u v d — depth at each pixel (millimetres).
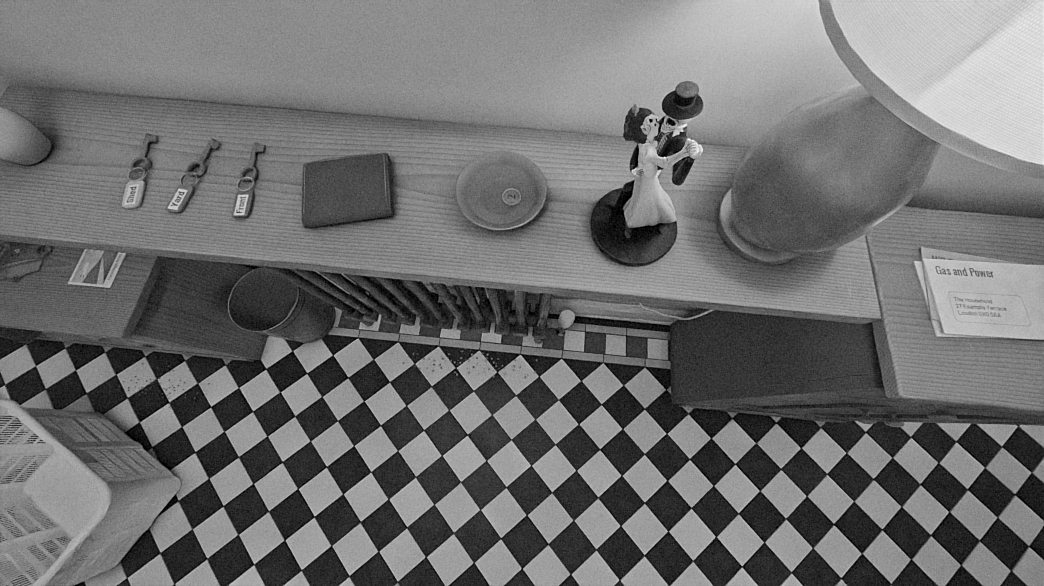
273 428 1236
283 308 1323
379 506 1167
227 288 1136
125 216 478
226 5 396
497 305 918
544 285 450
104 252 907
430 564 1120
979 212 598
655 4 353
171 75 497
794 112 349
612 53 404
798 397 720
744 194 390
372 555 1125
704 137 505
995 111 182
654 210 393
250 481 1187
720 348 969
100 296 874
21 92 540
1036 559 1124
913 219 556
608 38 388
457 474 1194
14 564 989
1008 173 512
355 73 463
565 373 1293
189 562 1119
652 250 450
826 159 314
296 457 1209
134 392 1271
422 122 524
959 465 1204
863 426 1240
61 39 460
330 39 422
